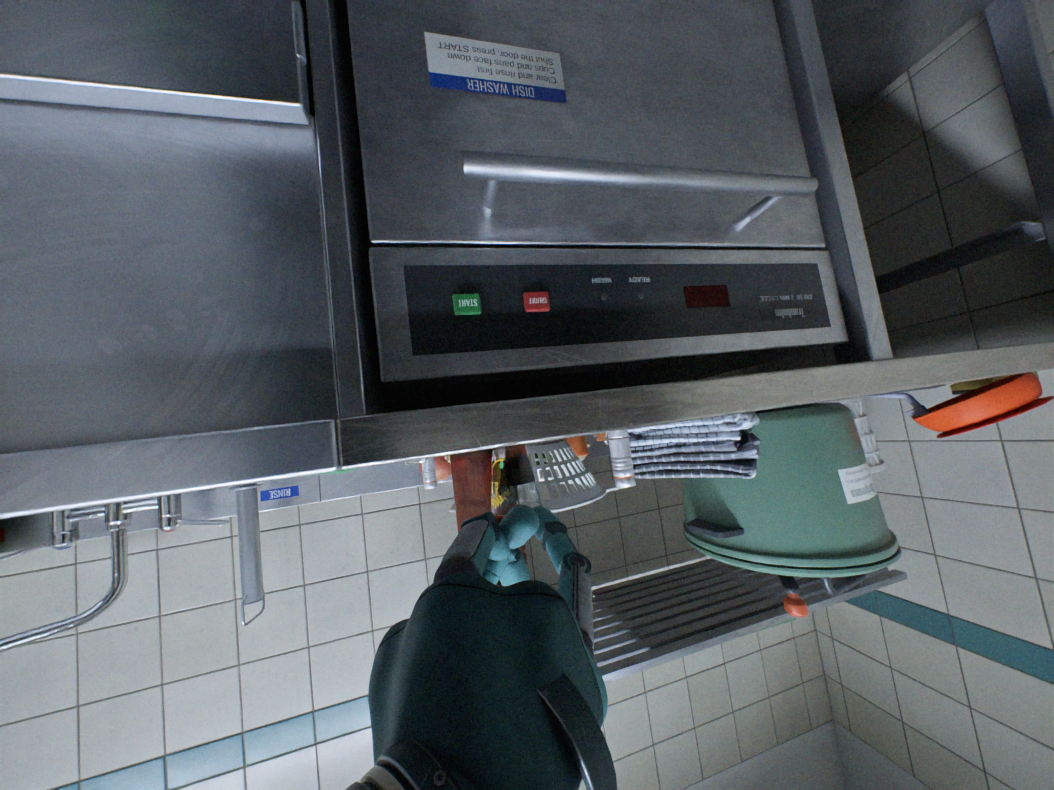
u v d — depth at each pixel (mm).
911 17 646
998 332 721
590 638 159
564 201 352
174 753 734
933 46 708
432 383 324
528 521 206
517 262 330
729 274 391
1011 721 762
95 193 247
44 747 687
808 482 497
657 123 393
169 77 247
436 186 321
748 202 413
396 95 322
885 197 872
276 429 237
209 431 246
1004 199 696
